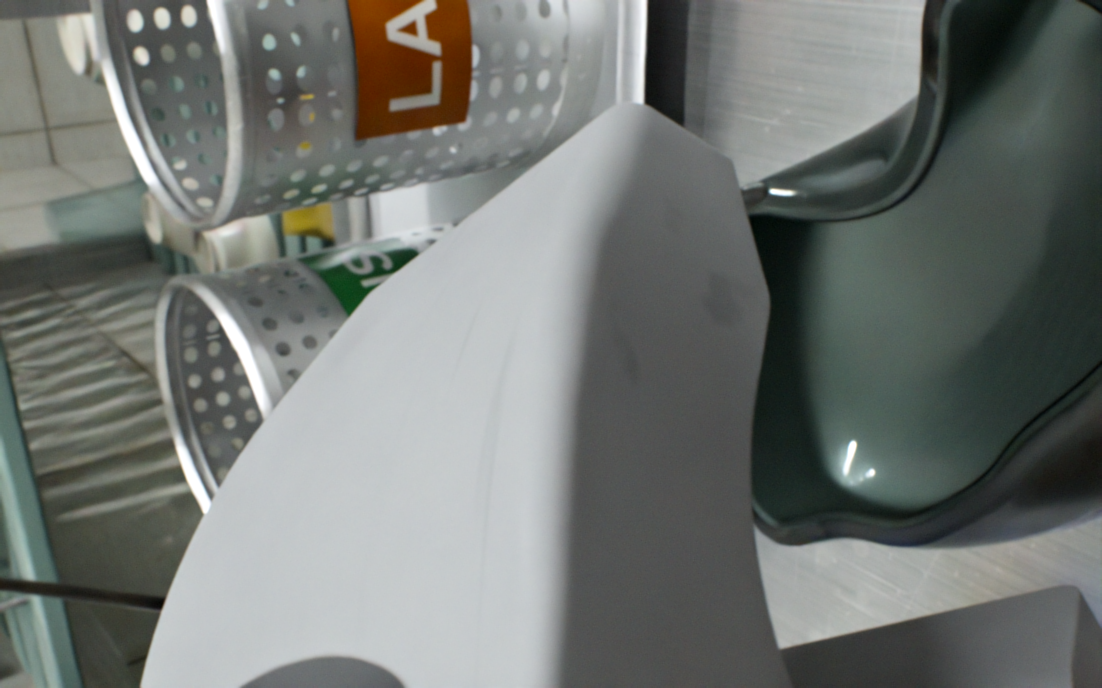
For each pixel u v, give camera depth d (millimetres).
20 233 1636
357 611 107
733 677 96
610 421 97
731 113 333
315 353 355
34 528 594
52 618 618
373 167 344
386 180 356
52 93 1959
